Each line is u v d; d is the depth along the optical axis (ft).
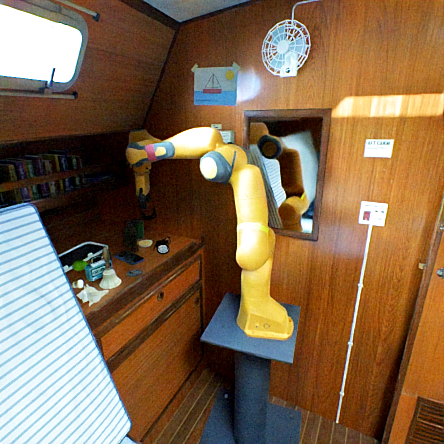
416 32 3.082
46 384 2.268
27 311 2.266
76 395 2.434
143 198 4.618
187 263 4.775
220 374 5.988
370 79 3.384
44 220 5.104
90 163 5.989
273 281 4.777
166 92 4.679
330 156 3.823
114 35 3.354
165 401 4.779
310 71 3.644
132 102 4.429
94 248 4.957
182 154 3.712
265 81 3.927
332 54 3.485
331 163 3.842
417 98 3.237
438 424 4.199
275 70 3.829
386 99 3.369
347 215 3.939
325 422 5.026
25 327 2.232
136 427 4.170
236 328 3.894
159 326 4.274
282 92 3.868
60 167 4.501
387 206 3.658
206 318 5.734
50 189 4.391
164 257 4.623
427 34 3.047
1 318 2.119
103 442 2.552
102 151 5.729
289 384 5.250
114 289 3.792
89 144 5.841
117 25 3.305
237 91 4.142
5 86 2.593
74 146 5.709
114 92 3.940
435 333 3.539
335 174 3.859
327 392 4.921
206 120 4.496
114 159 5.641
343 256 4.126
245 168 3.301
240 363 4.059
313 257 4.337
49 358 2.323
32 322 2.278
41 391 2.229
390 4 3.113
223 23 3.962
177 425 5.017
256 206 3.338
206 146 3.475
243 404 4.250
